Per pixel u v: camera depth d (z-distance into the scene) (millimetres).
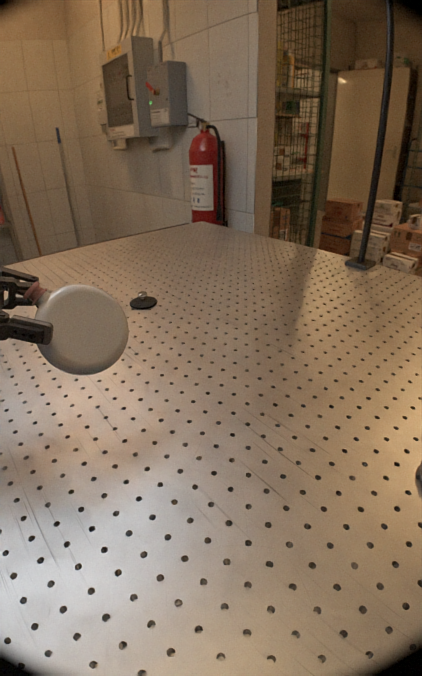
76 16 2146
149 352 540
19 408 432
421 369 476
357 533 278
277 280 789
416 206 3022
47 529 289
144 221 2365
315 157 1729
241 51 1248
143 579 253
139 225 2445
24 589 242
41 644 205
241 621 224
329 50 1463
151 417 414
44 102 2516
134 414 419
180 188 1898
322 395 438
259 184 1478
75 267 920
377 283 758
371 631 208
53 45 2359
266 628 219
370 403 421
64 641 209
